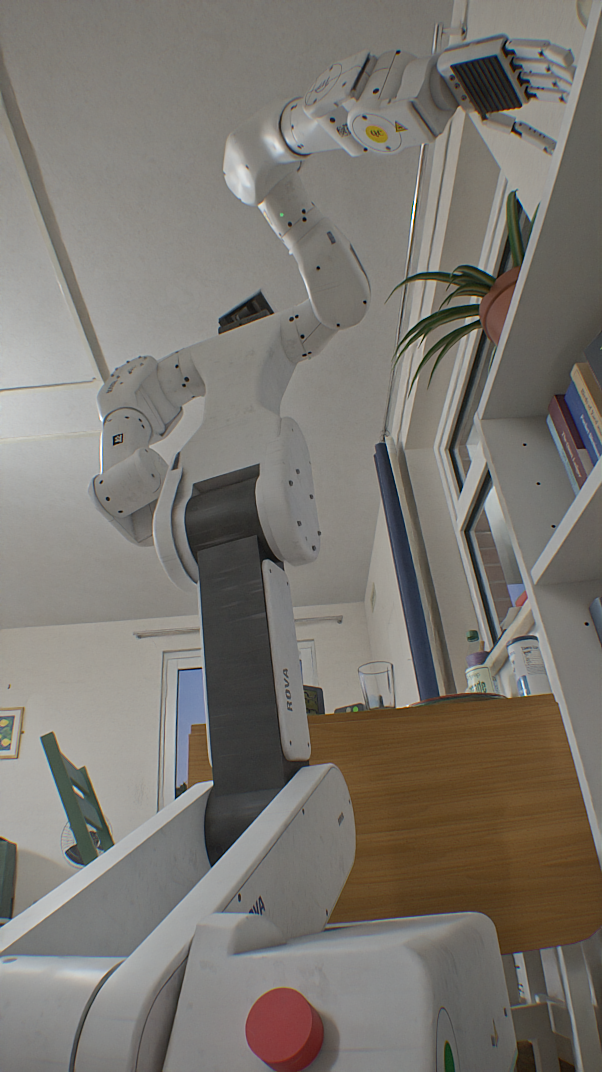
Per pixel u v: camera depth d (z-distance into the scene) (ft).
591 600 2.235
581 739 1.966
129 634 14.635
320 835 2.176
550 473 2.553
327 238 3.455
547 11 3.325
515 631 4.677
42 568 12.478
